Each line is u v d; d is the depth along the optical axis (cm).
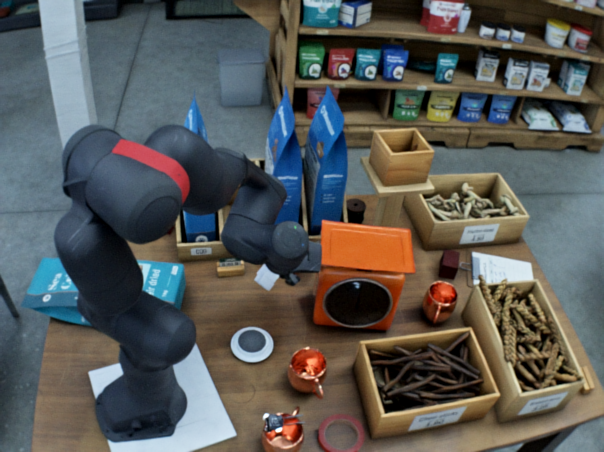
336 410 120.3
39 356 200.1
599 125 357.8
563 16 330.2
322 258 121.6
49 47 199.9
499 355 121.3
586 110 363.1
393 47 309.6
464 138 340.6
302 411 119.6
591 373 130.2
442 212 169.0
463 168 328.0
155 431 109.9
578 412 120.4
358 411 120.5
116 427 106.7
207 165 78.5
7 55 421.3
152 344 87.2
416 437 115.6
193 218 145.5
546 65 318.3
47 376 118.6
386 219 147.3
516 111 345.7
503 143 357.4
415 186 135.6
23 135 321.8
